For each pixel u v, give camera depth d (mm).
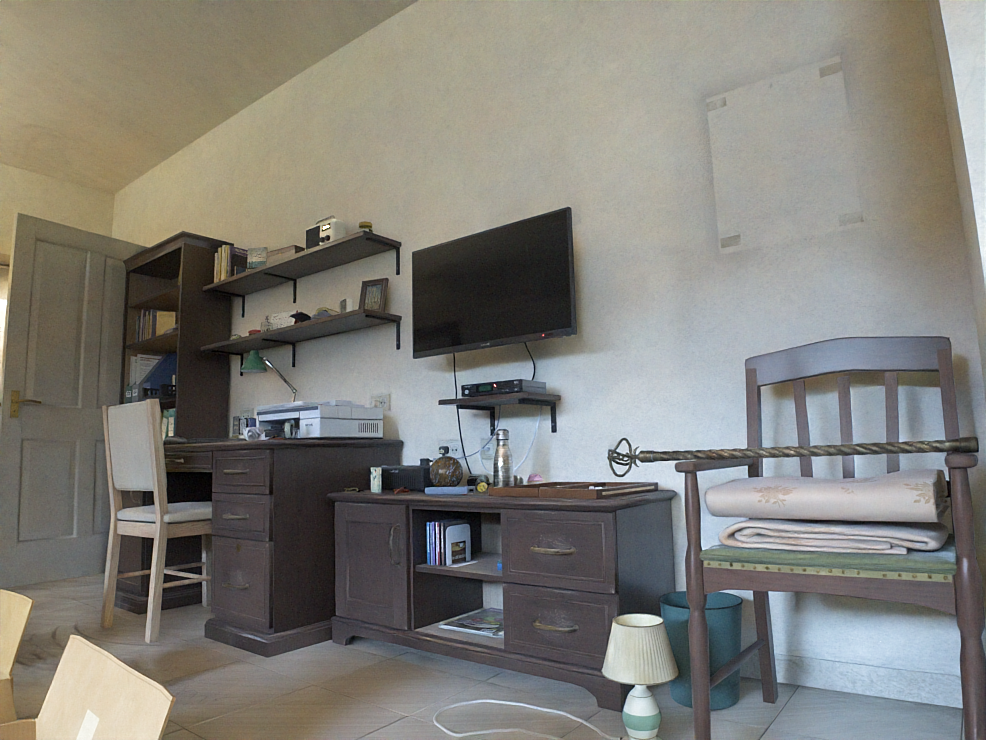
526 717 1628
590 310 2287
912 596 1099
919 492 1117
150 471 2449
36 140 4099
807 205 1867
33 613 2766
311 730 1567
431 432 2700
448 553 2155
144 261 3822
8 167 4423
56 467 3578
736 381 1955
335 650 2241
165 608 2862
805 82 1894
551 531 1820
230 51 3306
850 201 1796
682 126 2129
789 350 1711
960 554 1062
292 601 2279
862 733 1433
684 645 1657
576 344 2310
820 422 1800
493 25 2684
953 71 903
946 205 1648
